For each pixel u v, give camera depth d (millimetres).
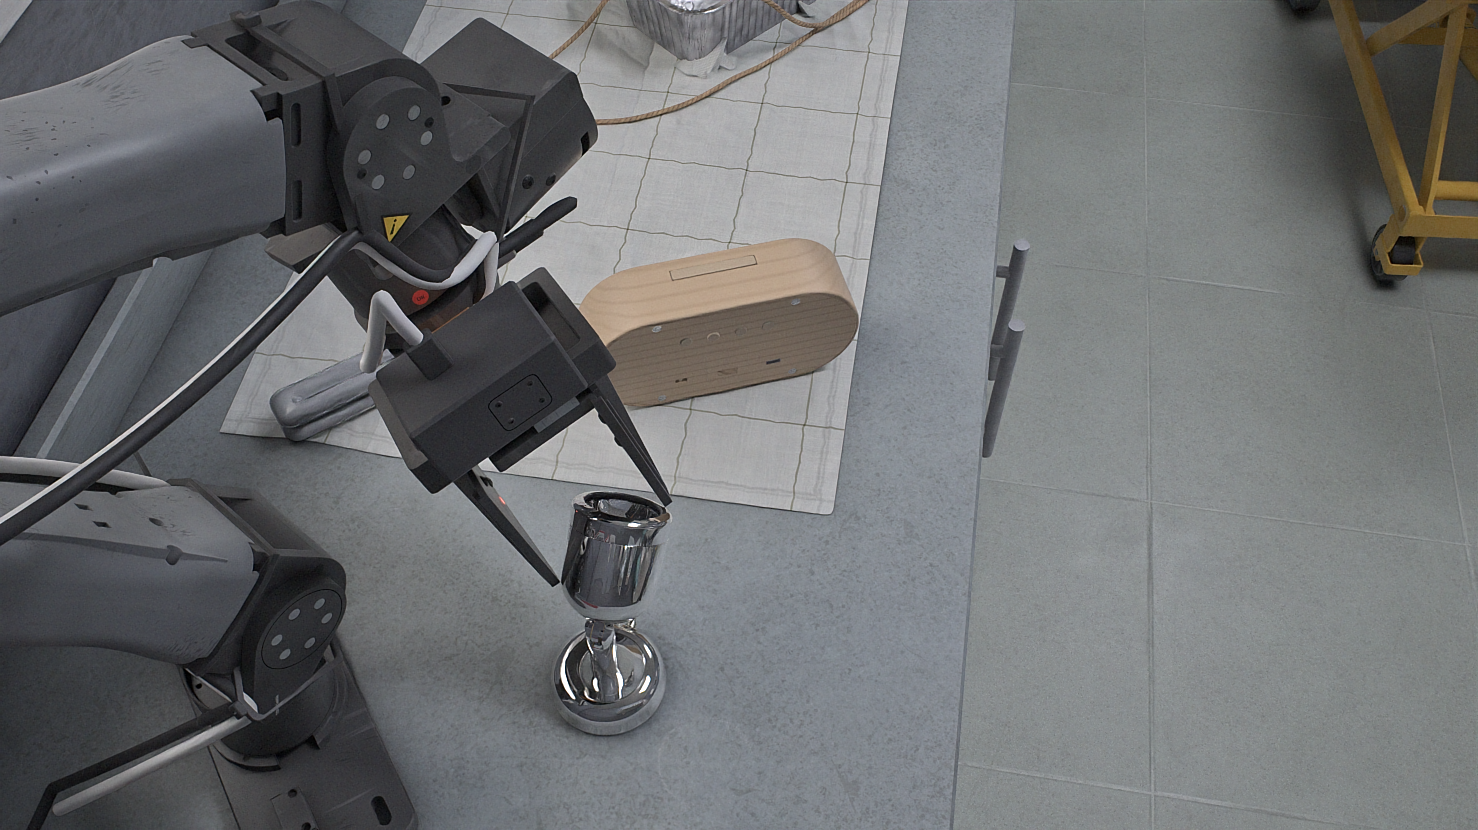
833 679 717
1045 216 2112
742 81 994
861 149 953
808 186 932
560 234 904
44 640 503
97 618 517
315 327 857
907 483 790
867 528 772
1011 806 1559
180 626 554
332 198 493
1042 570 1742
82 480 438
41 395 770
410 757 691
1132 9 2412
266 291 876
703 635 732
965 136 963
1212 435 1867
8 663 721
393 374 537
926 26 1034
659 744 696
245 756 675
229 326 858
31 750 693
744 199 924
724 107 978
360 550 762
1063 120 2241
